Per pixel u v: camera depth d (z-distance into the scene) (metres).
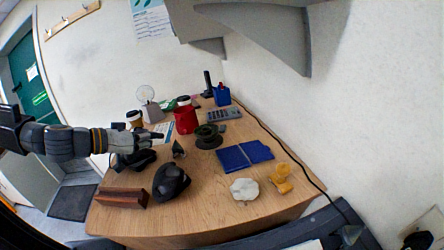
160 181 0.293
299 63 0.248
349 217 0.161
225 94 0.728
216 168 0.385
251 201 0.280
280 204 0.259
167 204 0.297
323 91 0.234
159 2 0.658
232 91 0.911
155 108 0.700
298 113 0.336
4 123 0.088
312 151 0.311
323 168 0.277
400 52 0.066
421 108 0.060
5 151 0.461
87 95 0.865
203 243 0.317
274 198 0.275
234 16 0.186
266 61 0.406
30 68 0.636
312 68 0.241
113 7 0.587
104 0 0.529
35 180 0.822
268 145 0.435
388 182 0.113
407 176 0.080
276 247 0.161
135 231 0.230
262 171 0.350
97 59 0.757
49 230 0.570
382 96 0.117
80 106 0.887
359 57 0.132
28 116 0.144
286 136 0.423
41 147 0.145
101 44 0.711
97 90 0.871
